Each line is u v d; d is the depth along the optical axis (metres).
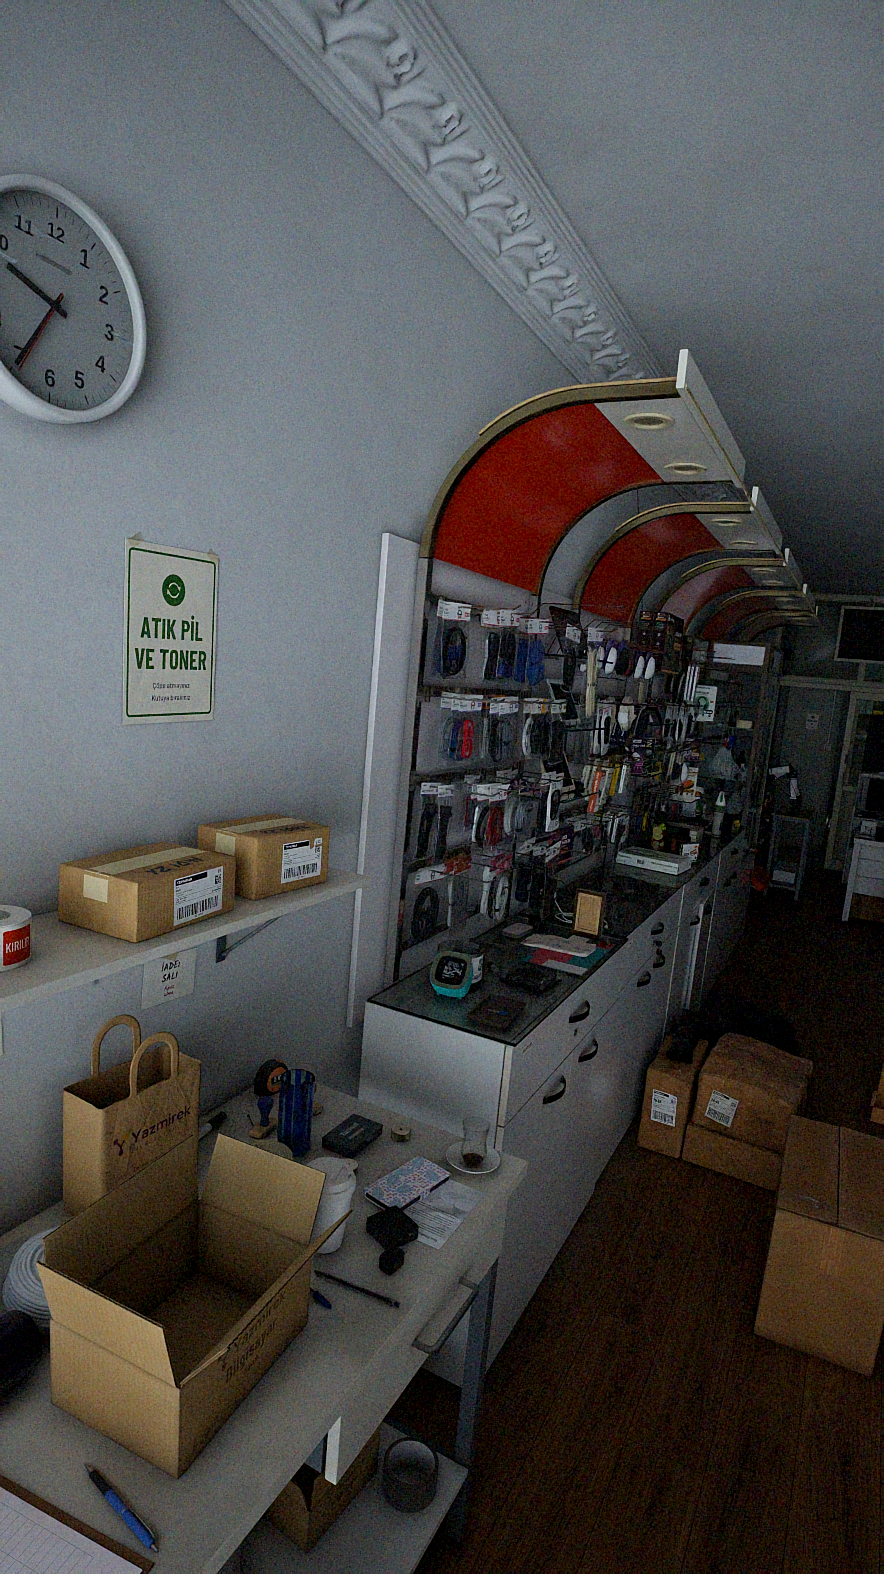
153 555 1.339
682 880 3.720
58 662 1.214
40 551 1.160
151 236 1.239
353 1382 1.042
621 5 1.434
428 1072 1.996
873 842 6.824
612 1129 3.070
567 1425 1.989
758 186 1.934
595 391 1.802
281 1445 0.945
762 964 5.695
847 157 1.789
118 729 1.331
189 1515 0.852
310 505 1.679
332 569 1.777
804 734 10.306
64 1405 0.955
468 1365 1.617
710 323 2.705
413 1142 1.606
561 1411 2.028
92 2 1.088
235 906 1.375
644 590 3.695
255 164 1.402
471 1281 1.365
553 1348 2.229
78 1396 0.942
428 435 2.044
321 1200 1.240
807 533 5.921
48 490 1.156
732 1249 2.698
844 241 2.130
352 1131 1.589
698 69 1.573
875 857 6.859
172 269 1.284
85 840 1.304
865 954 6.122
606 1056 2.742
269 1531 1.477
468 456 1.958
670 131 1.769
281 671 1.676
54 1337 0.948
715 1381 2.154
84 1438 0.927
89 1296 0.883
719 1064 3.208
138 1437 0.907
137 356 1.205
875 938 6.577
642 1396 2.091
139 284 1.235
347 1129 1.594
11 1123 1.252
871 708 14.934
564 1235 2.604
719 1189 3.031
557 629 2.762
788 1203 2.286
